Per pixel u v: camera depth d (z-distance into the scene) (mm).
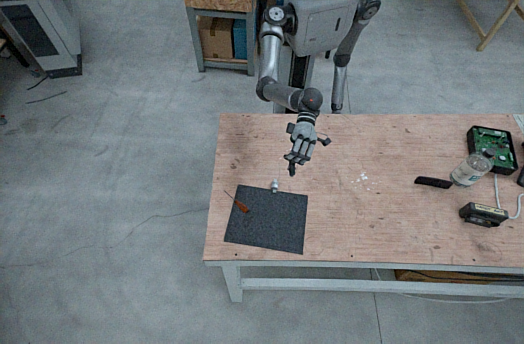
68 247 1955
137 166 2311
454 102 2786
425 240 1173
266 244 1138
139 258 1921
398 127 1499
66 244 1966
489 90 2878
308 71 1888
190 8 2471
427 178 1273
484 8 3649
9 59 2936
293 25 1377
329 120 1517
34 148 2379
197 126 2558
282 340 1690
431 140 1455
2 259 1912
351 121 1516
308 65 1850
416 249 1151
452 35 3359
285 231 1170
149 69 2947
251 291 1823
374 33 3376
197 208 2123
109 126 2527
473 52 3195
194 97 2755
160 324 1721
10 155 2337
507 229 1210
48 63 2701
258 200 1243
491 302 1844
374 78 2961
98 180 2234
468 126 1509
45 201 2131
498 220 1176
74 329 1708
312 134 894
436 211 1244
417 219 1221
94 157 2347
